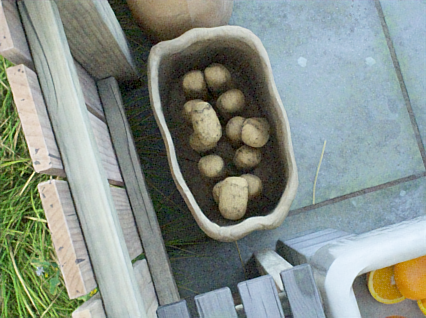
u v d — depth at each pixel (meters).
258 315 1.089
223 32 1.604
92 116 1.474
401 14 1.969
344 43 1.966
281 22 1.968
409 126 1.959
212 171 1.709
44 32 1.002
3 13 0.918
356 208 1.951
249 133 1.669
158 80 1.726
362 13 1.969
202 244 1.947
